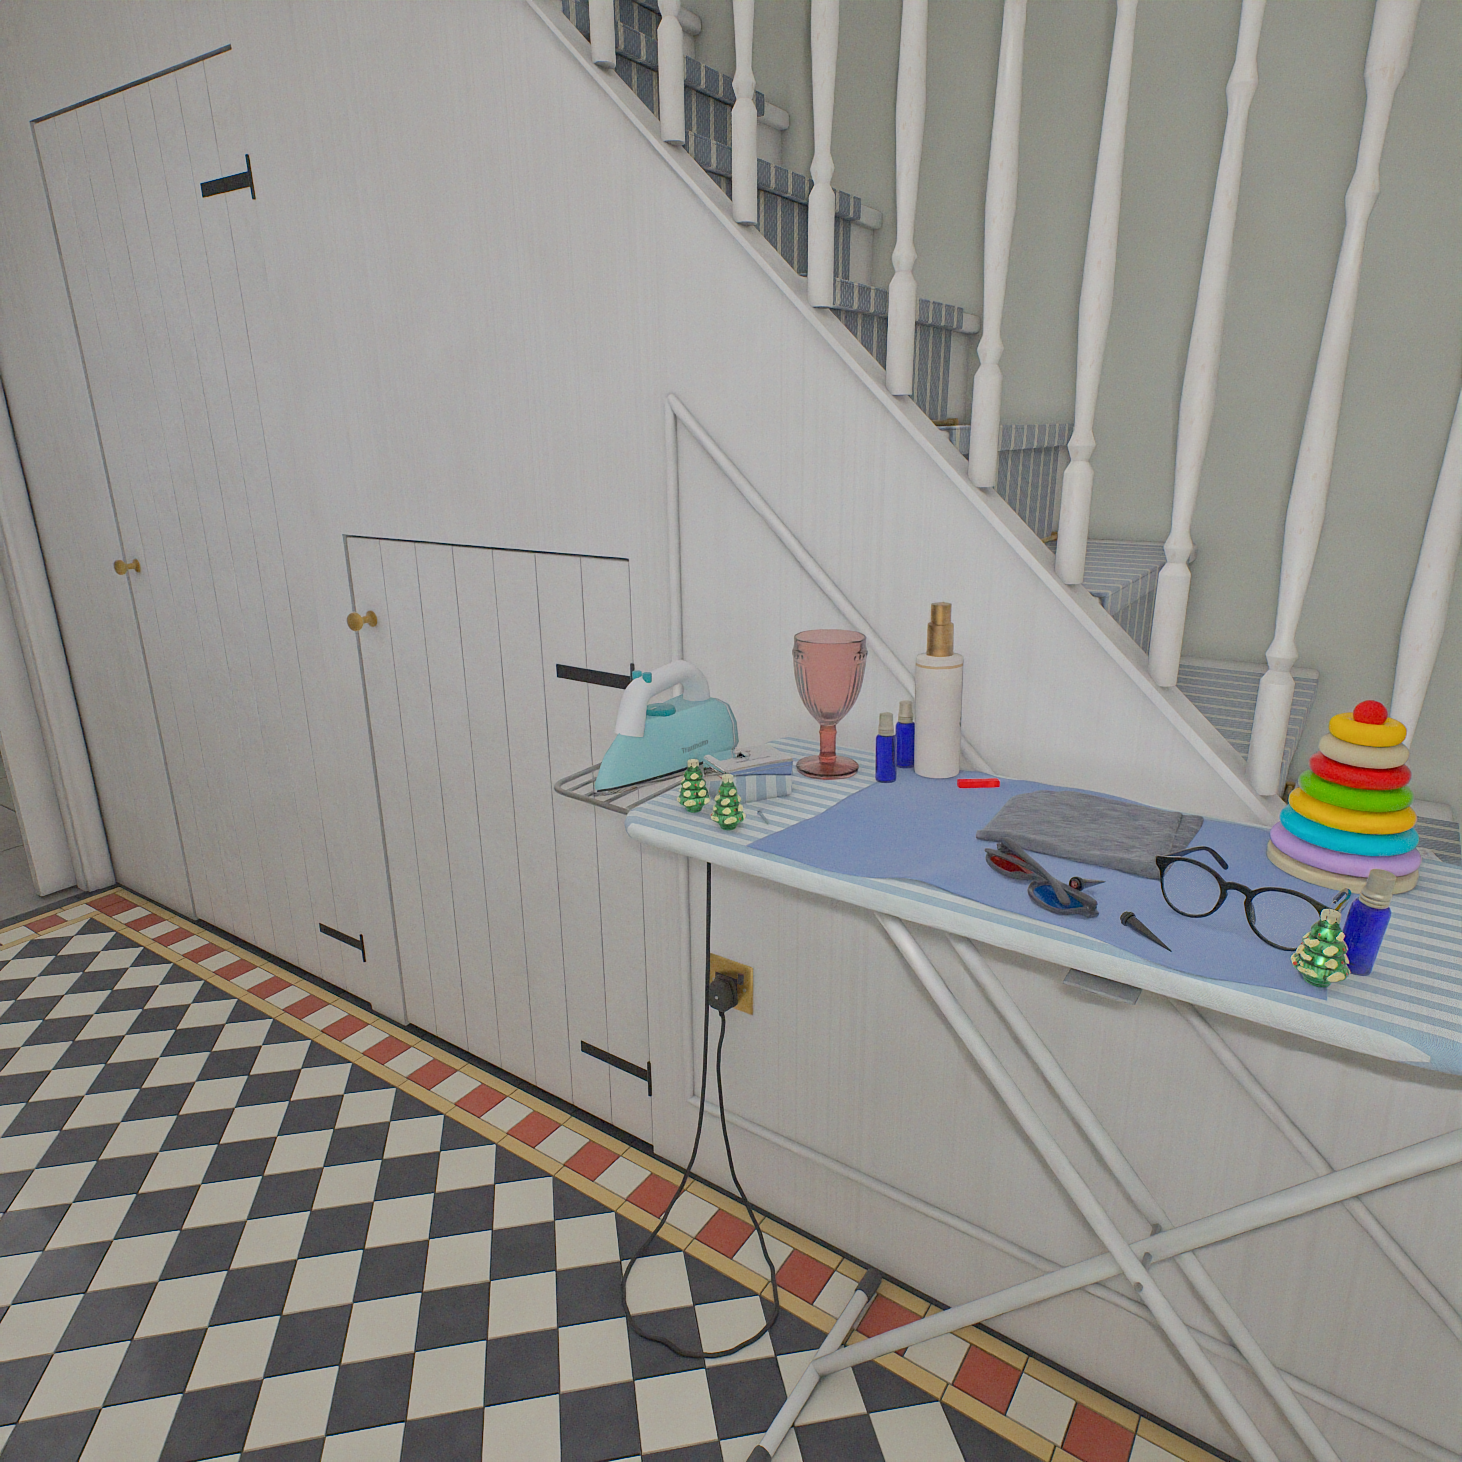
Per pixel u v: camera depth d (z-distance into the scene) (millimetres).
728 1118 1640
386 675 1900
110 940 2578
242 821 2386
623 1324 1455
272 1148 1825
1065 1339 1372
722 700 1434
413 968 2113
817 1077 1514
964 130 1867
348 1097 1955
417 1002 2138
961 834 1004
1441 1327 1084
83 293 2174
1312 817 887
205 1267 1570
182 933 2607
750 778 1088
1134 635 1552
